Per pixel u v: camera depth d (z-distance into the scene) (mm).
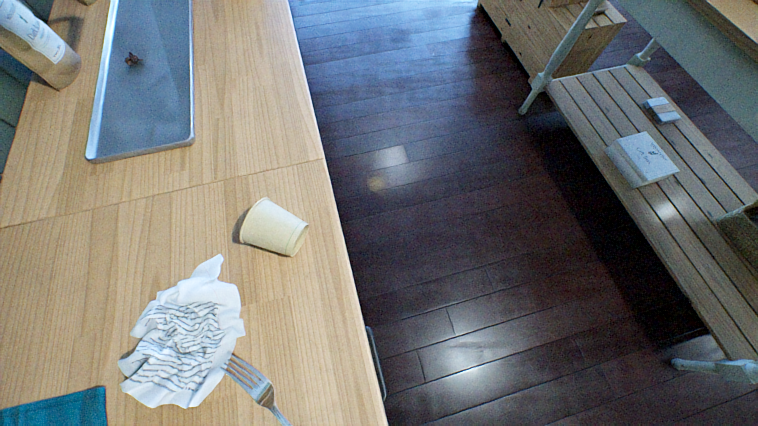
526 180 1517
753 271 1102
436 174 1523
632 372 1158
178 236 428
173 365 345
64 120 513
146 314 344
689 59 880
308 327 380
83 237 425
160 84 548
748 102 781
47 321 378
